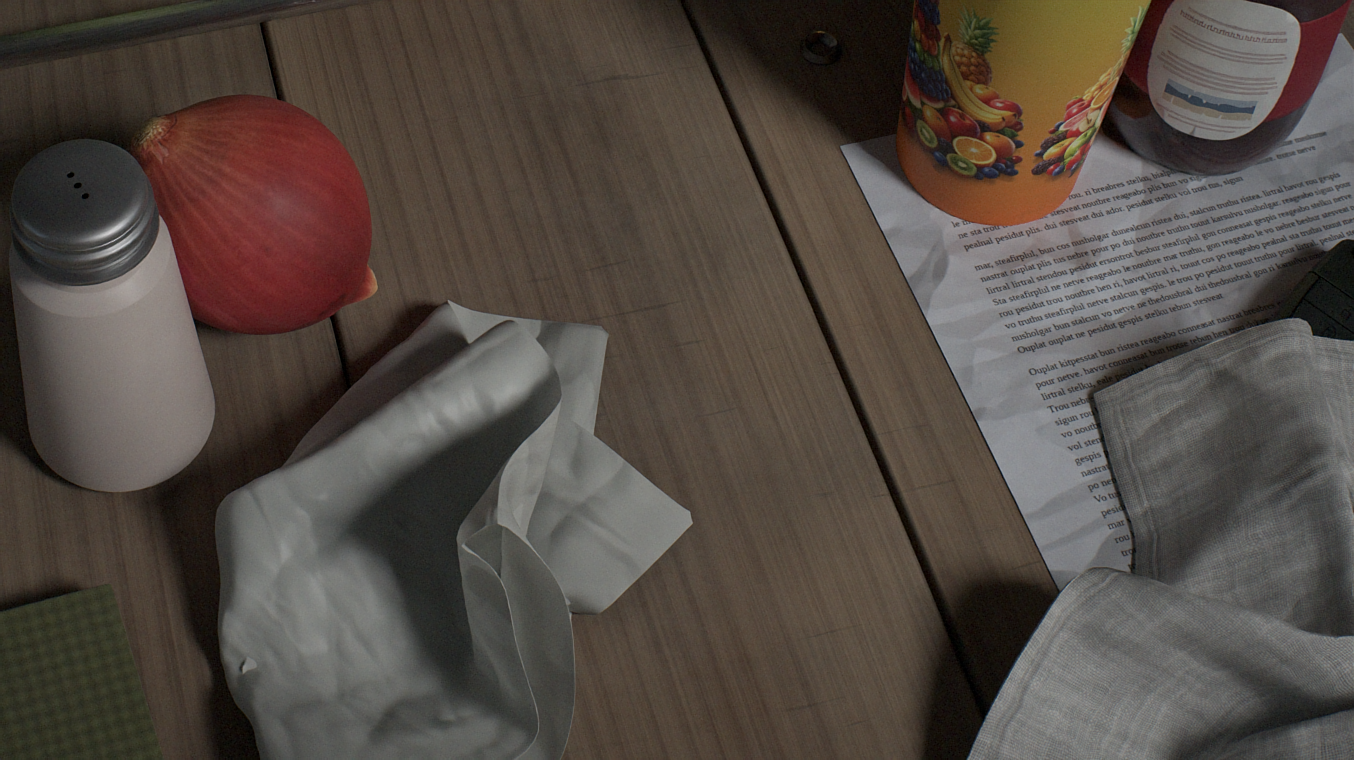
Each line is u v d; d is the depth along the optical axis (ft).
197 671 1.882
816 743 1.844
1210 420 2.010
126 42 2.384
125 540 1.979
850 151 2.352
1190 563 1.917
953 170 2.239
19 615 1.857
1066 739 1.816
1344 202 2.308
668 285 2.217
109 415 1.921
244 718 1.850
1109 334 2.175
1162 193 2.315
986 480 2.048
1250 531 1.900
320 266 2.025
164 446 1.978
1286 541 1.879
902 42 2.477
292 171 2.010
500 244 2.251
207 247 1.987
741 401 2.114
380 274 2.218
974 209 2.264
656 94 2.410
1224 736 1.833
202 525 1.994
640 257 2.243
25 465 2.034
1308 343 2.011
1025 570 1.974
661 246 2.254
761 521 2.013
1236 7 2.112
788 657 1.907
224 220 1.982
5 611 1.860
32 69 2.412
